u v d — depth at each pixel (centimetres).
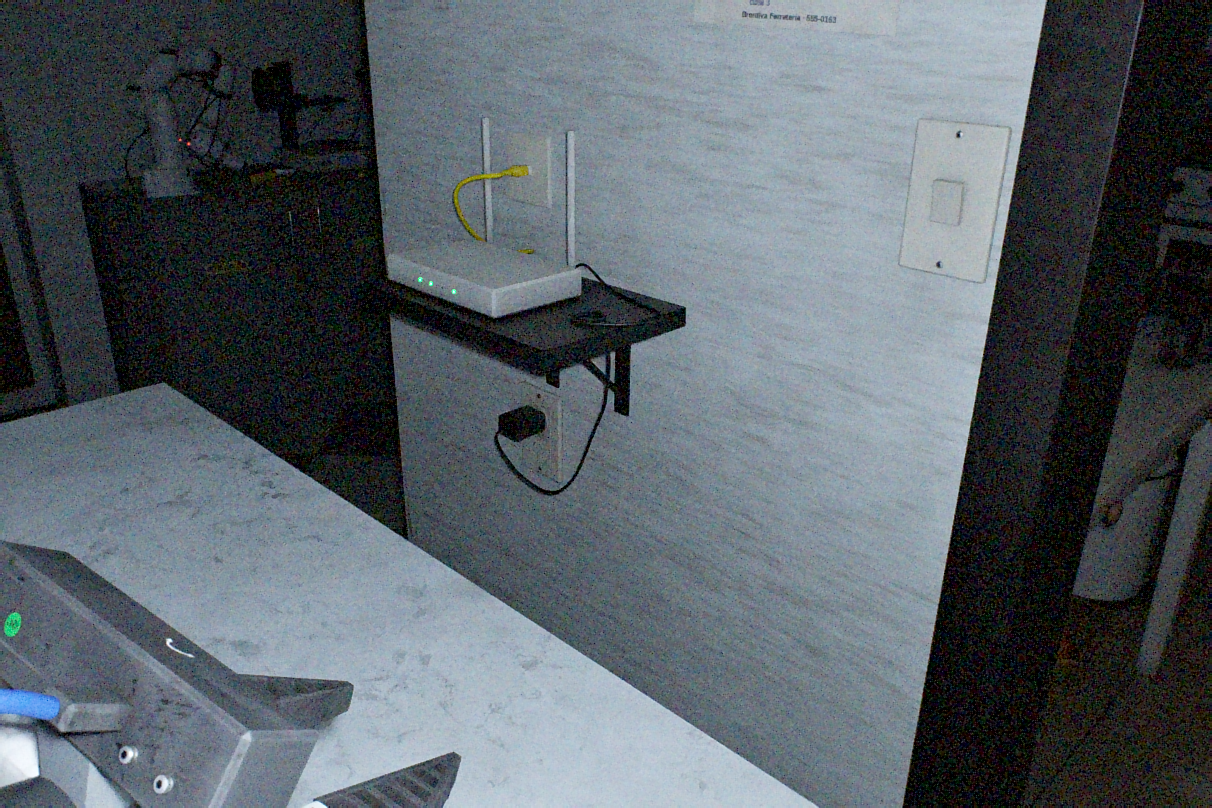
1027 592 82.6
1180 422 132.6
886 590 90.6
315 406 317.2
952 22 71.9
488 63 111.3
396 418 316.7
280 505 95.8
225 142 289.3
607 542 119.6
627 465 112.9
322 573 84.7
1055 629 93.0
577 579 126.5
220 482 100.2
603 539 120.1
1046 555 83.4
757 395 95.6
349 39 341.5
